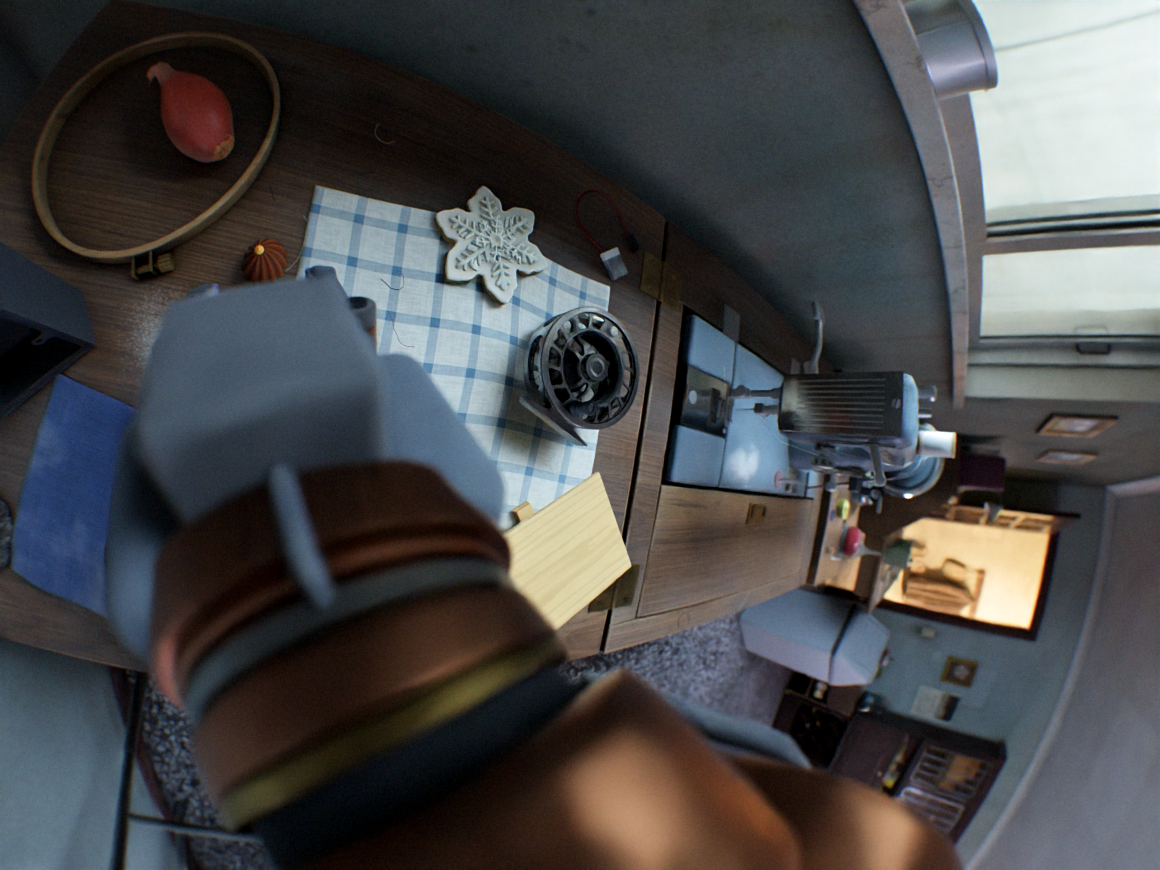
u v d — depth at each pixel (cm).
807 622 174.1
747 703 229.9
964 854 99.0
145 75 8.8
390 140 20.5
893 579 170.1
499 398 26.7
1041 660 129.4
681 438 37.8
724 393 42.2
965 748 142.2
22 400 7.5
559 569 22.6
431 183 22.6
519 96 28.3
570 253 29.8
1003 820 90.3
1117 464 70.8
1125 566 79.6
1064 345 48.0
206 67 11.5
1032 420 70.8
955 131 22.4
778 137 27.1
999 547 273.7
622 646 35.3
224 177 14.5
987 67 9.4
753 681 229.8
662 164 35.2
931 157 19.2
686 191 38.8
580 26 20.1
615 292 32.8
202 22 9.8
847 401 27.6
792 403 31.8
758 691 239.3
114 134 8.8
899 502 130.8
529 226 26.4
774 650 187.2
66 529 9.5
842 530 74.4
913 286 41.8
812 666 167.4
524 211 26.1
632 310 34.0
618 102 27.8
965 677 179.8
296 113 16.4
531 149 27.0
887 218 31.8
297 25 17.0
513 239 25.5
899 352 64.3
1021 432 84.9
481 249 24.1
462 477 6.0
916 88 14.2
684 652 170.6
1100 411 44.1
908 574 362.9
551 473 29.5
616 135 32.1
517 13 19.1
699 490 41.1
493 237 24.3
